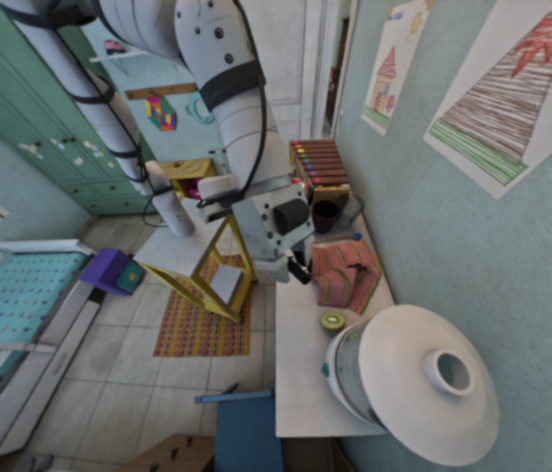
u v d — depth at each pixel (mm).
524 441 188
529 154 186
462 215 277
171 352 1278
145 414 1052
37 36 213
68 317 1234
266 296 1540
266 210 195
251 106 175
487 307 239
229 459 708
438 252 329
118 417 1041
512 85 196
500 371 218
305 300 468
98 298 1556
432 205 340
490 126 225
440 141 310
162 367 1218
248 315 1442
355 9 580
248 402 834
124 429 1005
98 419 1032
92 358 1252
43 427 1002
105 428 1006
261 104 170
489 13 211
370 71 540
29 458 902
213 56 155
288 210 201
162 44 184
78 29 1168
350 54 682
